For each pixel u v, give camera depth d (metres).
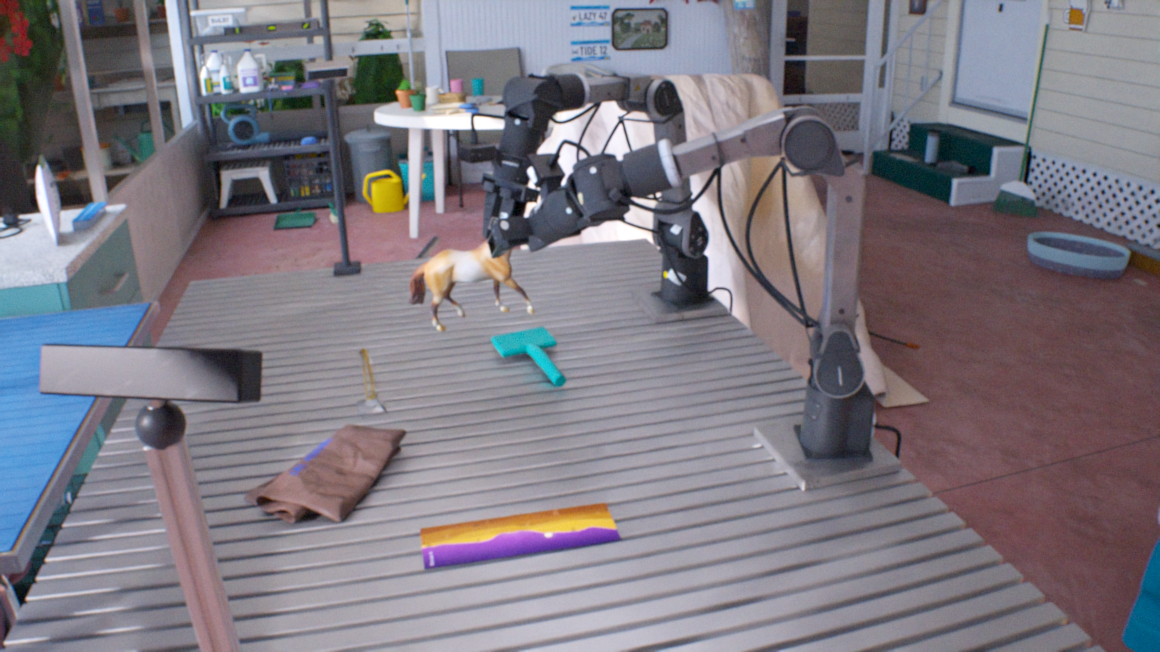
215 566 0.481
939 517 0.946
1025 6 5.261
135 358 0.416
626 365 1.355
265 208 5.393
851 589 0.837
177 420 0.435
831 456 1.047
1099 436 2.596
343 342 1.459
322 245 4.741
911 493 0.995
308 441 1.137
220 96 5.073
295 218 5.264
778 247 3.085
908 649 0.752
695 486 1.026
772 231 3.071
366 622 0.808
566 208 1.028
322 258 4.513
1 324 1.553
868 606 0.811
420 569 0.884
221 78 5.105
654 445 1.121
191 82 5.336
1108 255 4.222
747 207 2.844
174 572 0.868
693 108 2.840
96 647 0.755
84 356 0.418
